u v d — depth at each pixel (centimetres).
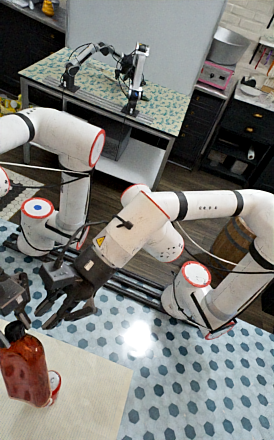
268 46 316.2
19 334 55.8
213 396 109.0
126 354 110.6
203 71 297.8
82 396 98.6
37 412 93.5
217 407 107.0
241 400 110.8
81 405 97.0
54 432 91.4
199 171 367.7
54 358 104.0
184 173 356.1
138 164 302.1
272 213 81.8
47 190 275.4
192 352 117.7
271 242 80.9
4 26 326.8
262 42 298.1
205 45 272.1
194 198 75.7
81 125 86.0
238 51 284.6
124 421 97.1
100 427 94.6
